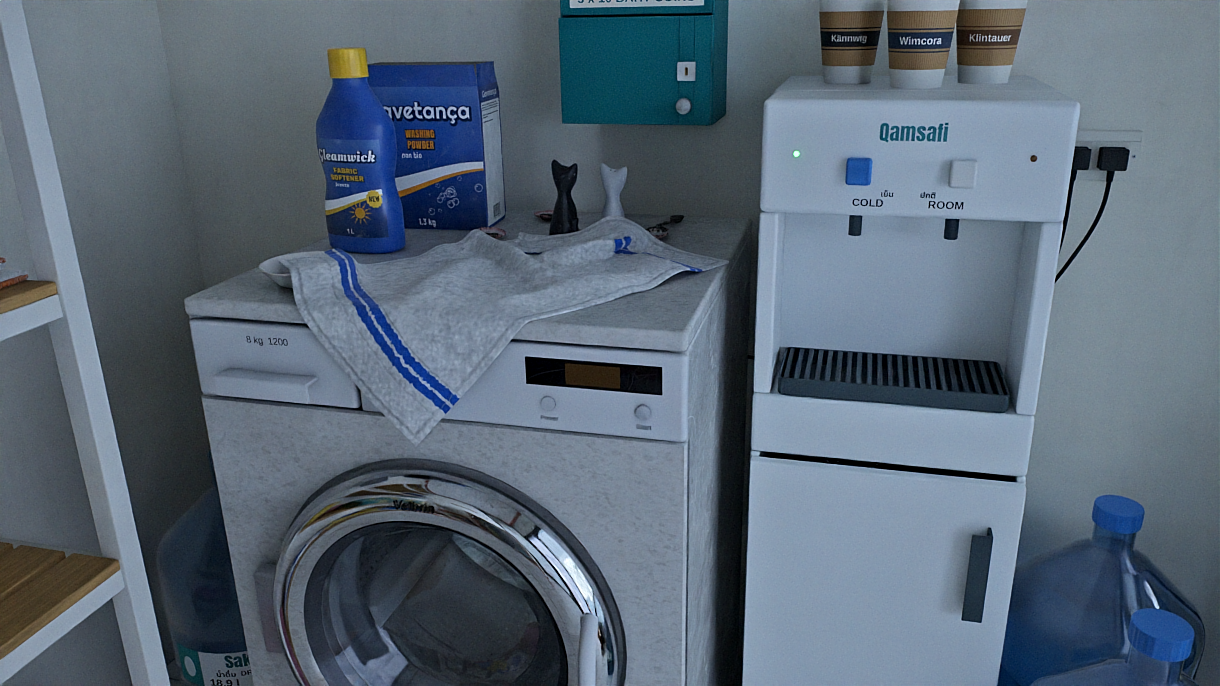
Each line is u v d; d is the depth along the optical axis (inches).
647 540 41.04
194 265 69.85
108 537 43.24
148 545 67.27
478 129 52.91
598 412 39.38
